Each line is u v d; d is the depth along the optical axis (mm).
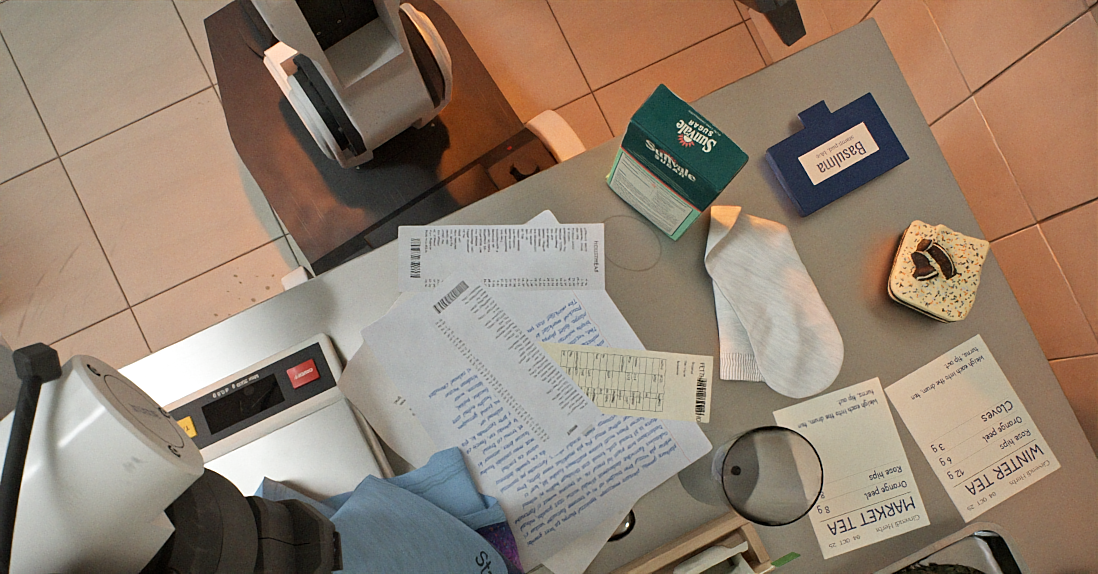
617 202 864
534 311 859
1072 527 853
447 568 745
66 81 1781
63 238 1770
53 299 1766
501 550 827
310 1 975
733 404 857
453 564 752
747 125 867
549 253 861
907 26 1331
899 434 856
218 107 1780
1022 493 854
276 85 1609
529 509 851
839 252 862
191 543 389
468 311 859
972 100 1270
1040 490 854
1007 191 1288
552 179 865
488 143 1605
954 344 859
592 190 865
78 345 1763
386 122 1133
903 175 865
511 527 850
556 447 854
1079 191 1154
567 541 840
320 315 861
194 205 1773
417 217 1578
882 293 861
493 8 1786
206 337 860
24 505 313
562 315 859
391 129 1152
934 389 856
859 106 849
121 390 345
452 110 1607
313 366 828
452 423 855
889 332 860
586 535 839
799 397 856
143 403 357
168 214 1772
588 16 1785
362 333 856
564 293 860
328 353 834
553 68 1782
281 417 822
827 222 863
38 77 1782
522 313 859
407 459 853
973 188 1359
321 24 1017
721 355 850
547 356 857
